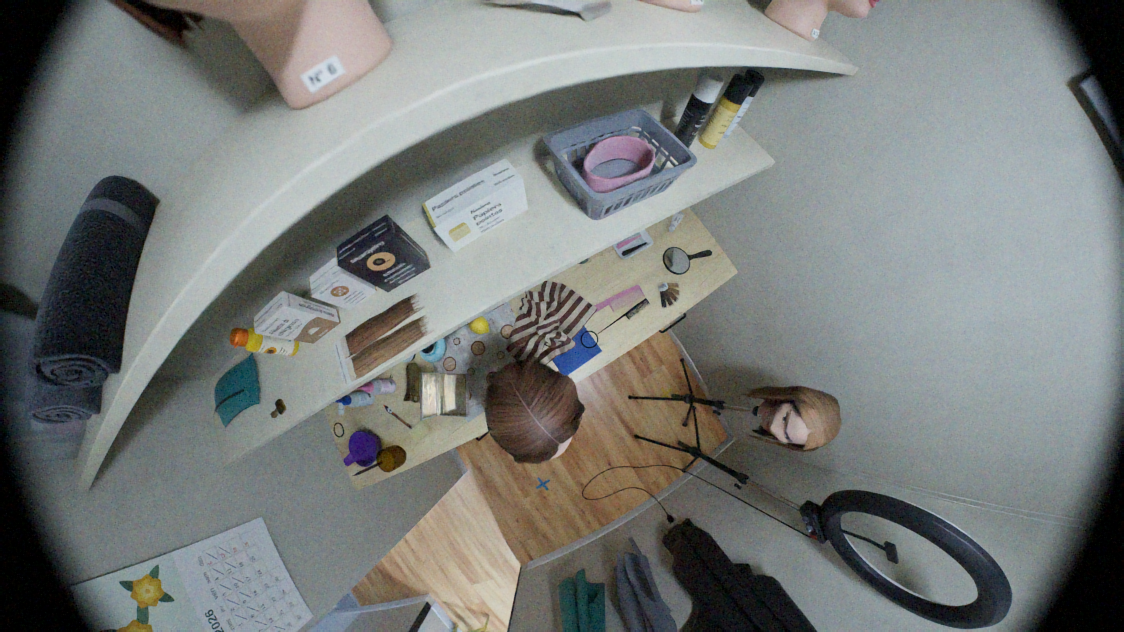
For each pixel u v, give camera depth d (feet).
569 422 1.297
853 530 1.274
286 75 0.247
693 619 1.539
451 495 4.458
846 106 0.930
